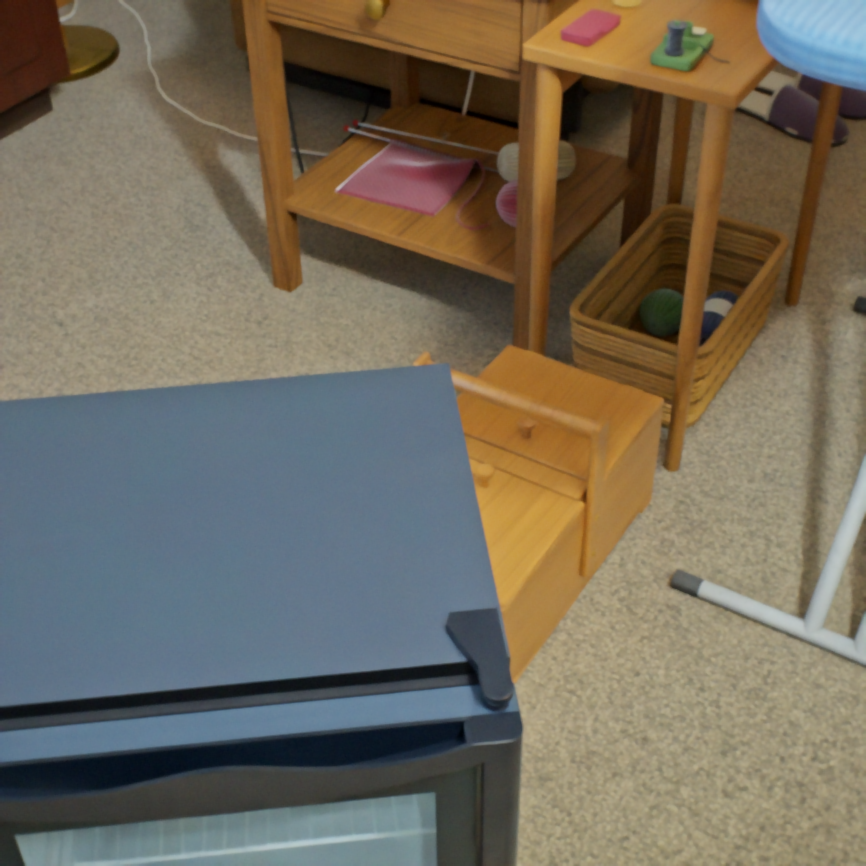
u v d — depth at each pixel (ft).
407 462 3.520
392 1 5.649
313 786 2.864
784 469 5.883
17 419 3.707
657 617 5.248
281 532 3.333
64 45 8.428
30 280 7.221
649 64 4.849
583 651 5.128
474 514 3.361
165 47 9.459
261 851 4.356
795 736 4.797
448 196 6.675
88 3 10.106
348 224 6.556
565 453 5.146
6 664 3.033
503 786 2.933
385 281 7.110
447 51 5.637
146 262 7.323
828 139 6.212
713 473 5.877
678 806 4.590
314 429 3.635
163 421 3.681
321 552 3.275
